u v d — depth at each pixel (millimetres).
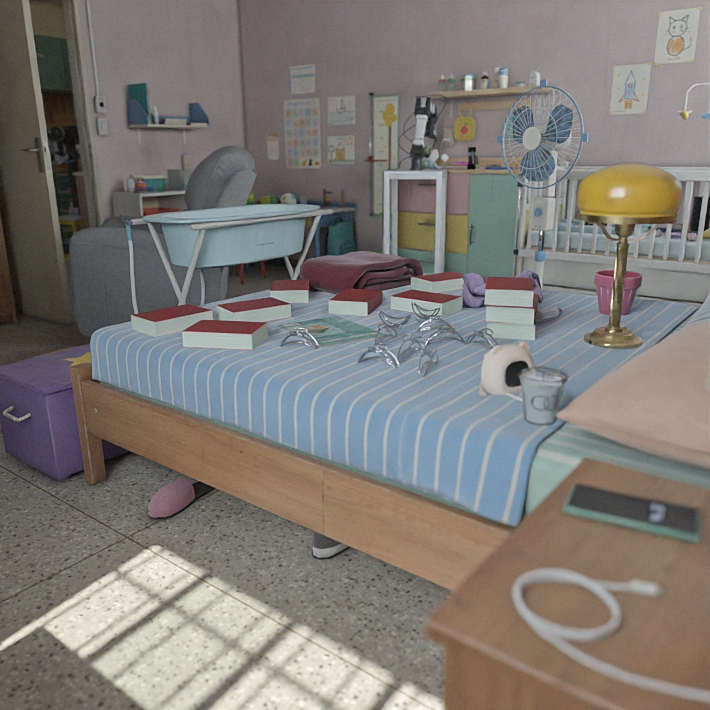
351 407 1408
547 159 2729
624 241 1719
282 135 5768
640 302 2259
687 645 634
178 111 5435
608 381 1172
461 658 674
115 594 1579
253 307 2051
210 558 1715
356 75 5166
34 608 1533
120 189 5139
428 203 4466
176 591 1587
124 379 1907
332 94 5346
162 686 1305
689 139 3882
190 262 2525
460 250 4402
